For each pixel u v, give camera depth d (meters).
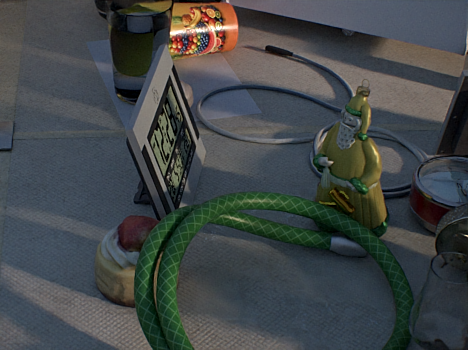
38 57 1.358
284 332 0.928
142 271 0.896
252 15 1.485
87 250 1.020
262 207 0.996
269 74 1.336
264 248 1.030
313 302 0.964
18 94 1.275
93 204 1.085
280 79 1.326
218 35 1.337
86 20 1.456
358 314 0.951
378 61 1.377
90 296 0.962
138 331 0.924
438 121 1.250
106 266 0.941
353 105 0.977
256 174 1.141
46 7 1.490
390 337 0.907
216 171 1.143
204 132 1.211
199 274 0.994
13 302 0.951
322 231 1.019
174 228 0.932
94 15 1.471
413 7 1.329
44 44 1.390
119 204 1.086
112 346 0.907
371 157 0.988
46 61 1.349
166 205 1.006
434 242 1.046
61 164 1.146
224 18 1.339
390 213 1.086
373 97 1.294
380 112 1.263
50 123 1.219
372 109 1.269
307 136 1.211
